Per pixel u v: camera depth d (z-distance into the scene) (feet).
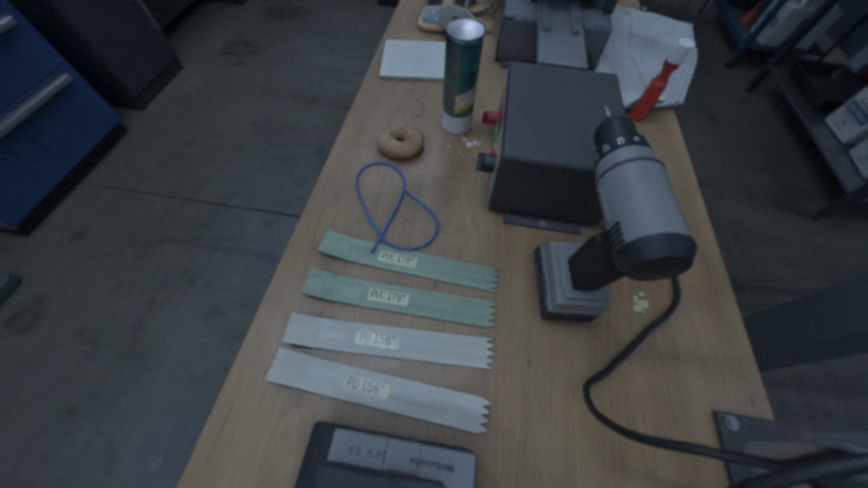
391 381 1.366
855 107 5.351
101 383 3.871
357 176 1.925
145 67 6.146
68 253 4.719
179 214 5.117
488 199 1.815
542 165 1.479
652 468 1.245
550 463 1.244
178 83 6.760
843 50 7.264
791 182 5.852
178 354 4.062
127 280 4.536
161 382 3.895
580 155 1.490
